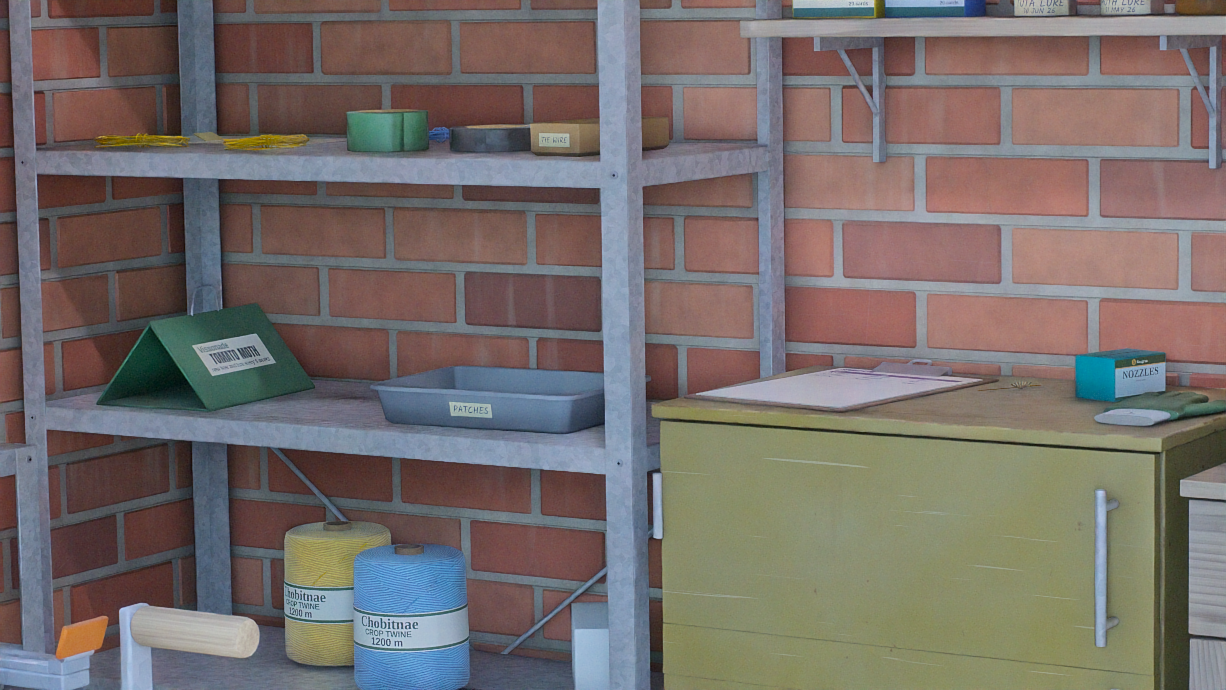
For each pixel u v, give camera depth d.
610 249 3.693
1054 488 3.410
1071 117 3.791
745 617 3.633
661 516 3.671
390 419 3.962
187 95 4.459
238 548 4.545
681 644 3.682
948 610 3.493
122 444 4.422
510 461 3.805
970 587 3.476
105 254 4.369
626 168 3.670
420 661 4.013
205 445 4.530
